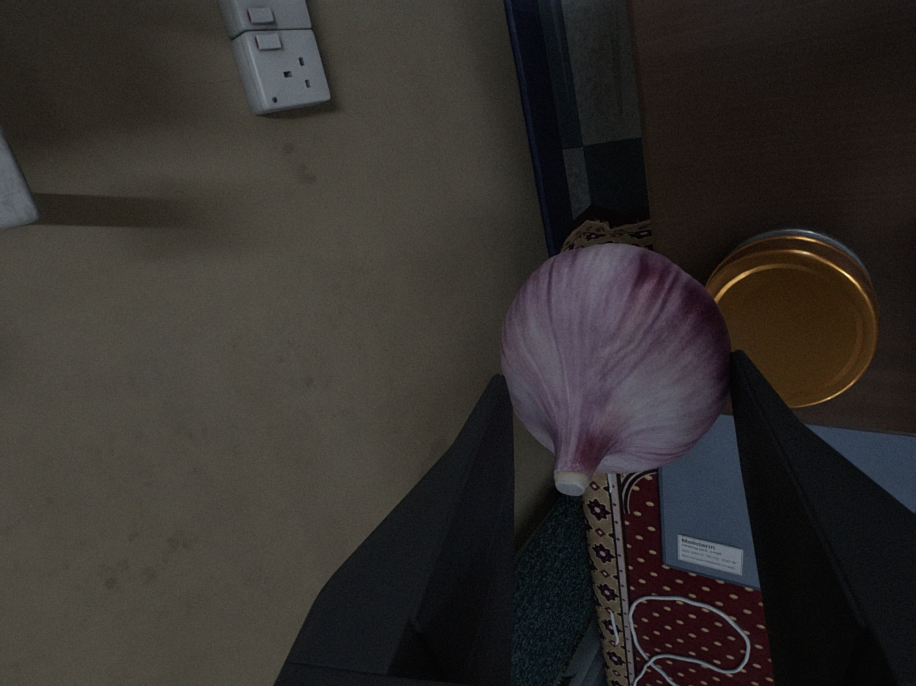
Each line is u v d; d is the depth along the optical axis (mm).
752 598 714
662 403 115
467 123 784
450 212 767
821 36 175
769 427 95
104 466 415
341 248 609
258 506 540
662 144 226
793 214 208
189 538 479
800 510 80
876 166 183
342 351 621
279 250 542
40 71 355
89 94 384
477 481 110
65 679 393
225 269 494
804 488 80
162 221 441
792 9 177
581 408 116
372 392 666
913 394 209
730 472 634
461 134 774
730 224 224
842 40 172
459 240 789
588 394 116
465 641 98
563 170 1023
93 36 381
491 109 833
